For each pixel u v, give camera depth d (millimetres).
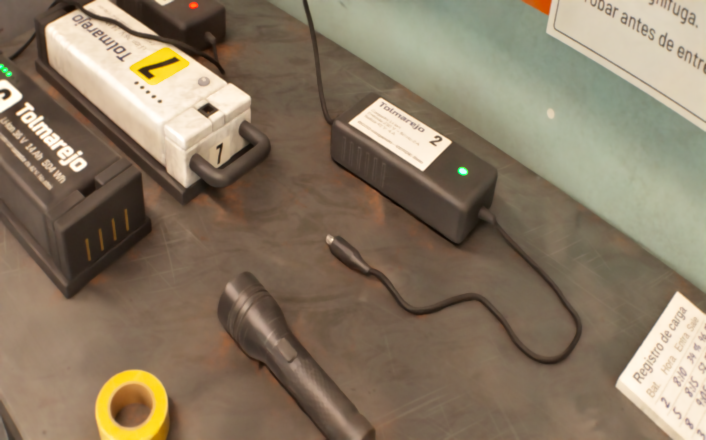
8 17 964
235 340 586
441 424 563
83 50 773
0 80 718
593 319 660
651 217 731
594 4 693
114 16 833
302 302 638
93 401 538
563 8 720
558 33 735
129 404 542
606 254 728
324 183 757
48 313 592
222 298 580
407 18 878
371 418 561
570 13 716
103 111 770
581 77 737
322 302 641
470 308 655
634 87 695
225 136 725
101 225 613
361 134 743
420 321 638
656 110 686
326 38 976
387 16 899
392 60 920
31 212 607
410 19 875
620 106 715
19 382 538
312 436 543
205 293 632
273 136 806
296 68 913
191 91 733
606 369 618
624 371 607
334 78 905
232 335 580
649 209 729
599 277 702
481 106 845
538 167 817
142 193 647
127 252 656
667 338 639
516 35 777
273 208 721
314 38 820
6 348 559
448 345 621
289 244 688
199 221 696
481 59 822
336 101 869
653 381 601
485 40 808
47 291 609
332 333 617
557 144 788
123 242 646
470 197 691
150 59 770
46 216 584
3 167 623
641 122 703
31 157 633
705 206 679
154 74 749
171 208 705
